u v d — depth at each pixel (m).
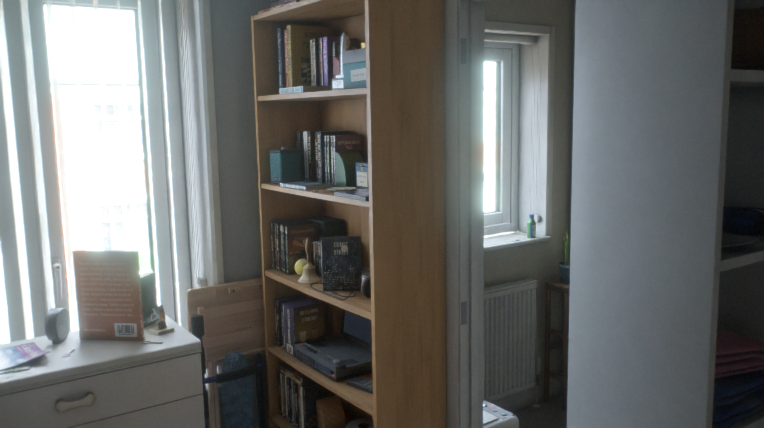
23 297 2.428
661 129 1.112
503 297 3.557
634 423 1.209
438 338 2.227
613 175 1.196
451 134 2.138
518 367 3.670
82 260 2.214
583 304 1.277
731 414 1.192
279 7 2.428
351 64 2.112
